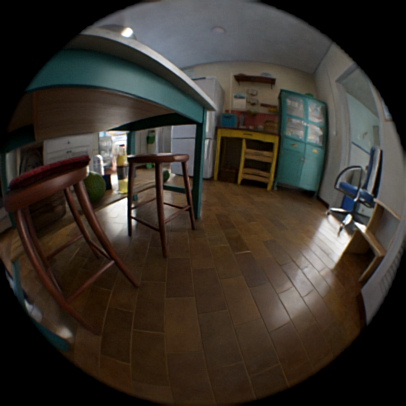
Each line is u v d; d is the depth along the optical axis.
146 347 0.175
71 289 0.251
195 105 0.552
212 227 0.838
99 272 0.247
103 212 0.879
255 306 0.339
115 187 0.784
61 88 0.065
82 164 0.199
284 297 0.349
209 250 0.636
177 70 0.273
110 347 0.124
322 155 1.351
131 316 0.268
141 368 0.092
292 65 1.034
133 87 0.226
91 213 0.238
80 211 0.435
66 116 0.204
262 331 0.236
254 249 0.645
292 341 0.156
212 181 2.029
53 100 0.079
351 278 0.271
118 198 0.611
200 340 0.228
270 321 0.266
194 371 0.116
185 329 0.263
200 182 0.828
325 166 1.407
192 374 0.104
